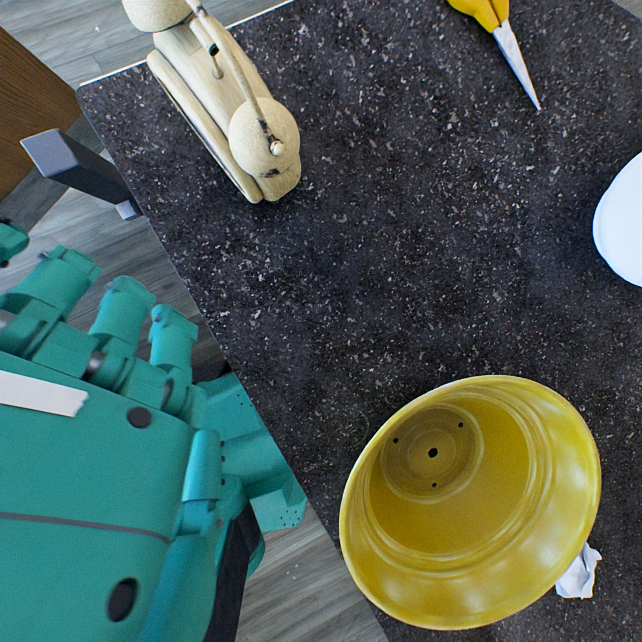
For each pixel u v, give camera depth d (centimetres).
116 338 9.8
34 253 117.2
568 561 41.1
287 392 45.2
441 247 45.2
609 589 61.2
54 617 5.3
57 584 5.5
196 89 24.1
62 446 6.5
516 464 46.5
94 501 6.4
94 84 36.0
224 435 100.5
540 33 42.5
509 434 46.1
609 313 51.4
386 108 41.0
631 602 62.4
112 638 5.7
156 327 13.2
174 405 9.9
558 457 42.7
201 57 23.5
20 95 73.2
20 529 5.5
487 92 42.7
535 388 36.0
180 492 8.3
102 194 45.9
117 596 6.2
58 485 6.2
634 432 56.1
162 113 37.3
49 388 7.0
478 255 46.3
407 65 40.6
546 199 46.5
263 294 42.5
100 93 36.2
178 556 10.5
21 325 7.7
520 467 46.1
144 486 7.3
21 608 5.1
